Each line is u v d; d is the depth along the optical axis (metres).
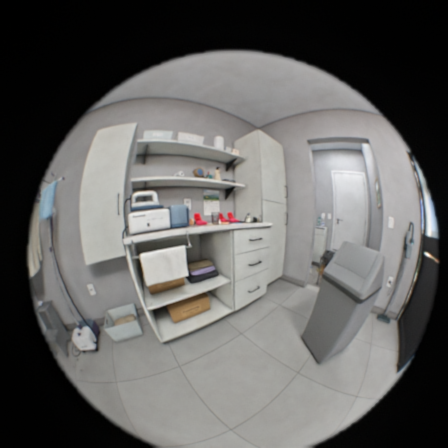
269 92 0.572
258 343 0.892
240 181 1.455
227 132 1.242
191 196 1.250
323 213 2.284
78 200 0.452
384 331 0.479
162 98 0.485
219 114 1.053
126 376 0.393
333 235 2.210
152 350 0.728
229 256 1.039
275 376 0.577
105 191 0.548
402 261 0.483
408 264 0.394
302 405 0.296
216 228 0.838
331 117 0.574
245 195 1.450
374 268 0.374
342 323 0.481
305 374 0.531
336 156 1.564
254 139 1.099
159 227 0.689
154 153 0.831
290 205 1.613
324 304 0.665
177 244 1.274
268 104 0.837
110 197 0.596
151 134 0.597
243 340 0.934
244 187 1.431
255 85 0.470
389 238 0.630
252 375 0.610
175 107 0.680
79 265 0.584
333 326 0.548
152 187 0.963
